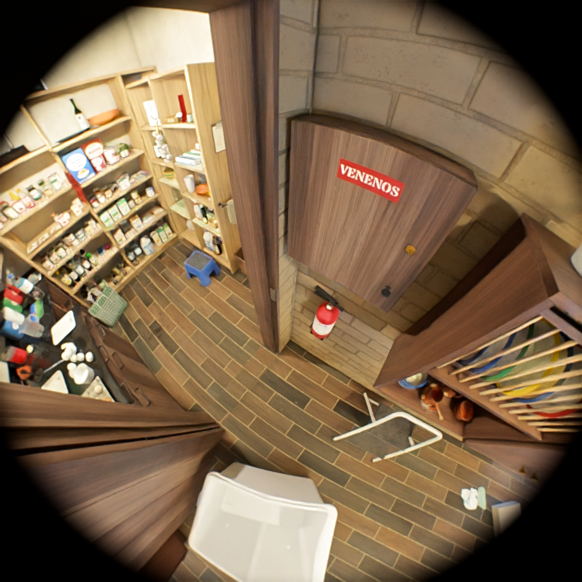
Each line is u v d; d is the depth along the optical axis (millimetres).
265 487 865
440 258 529
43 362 781
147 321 1956
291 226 649
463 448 1255
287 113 396
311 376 1746
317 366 1798
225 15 212
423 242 405
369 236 496
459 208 299
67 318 955
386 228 448
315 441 1422
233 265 2255
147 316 1989
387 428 1102
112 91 1079
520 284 240
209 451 1153
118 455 364
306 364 1807
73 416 337
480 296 366
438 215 340
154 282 2244
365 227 485
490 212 343
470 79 203
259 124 395
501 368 320
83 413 378
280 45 246
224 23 225
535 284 203
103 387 760
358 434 1269
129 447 421
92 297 1823
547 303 174
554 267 183
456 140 296
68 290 1483
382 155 330
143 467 471
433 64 220
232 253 2125
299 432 1467
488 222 362
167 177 1812
